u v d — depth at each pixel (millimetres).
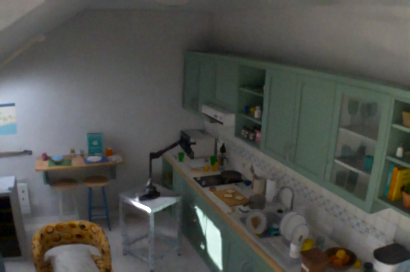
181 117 4714
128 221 4569
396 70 2023
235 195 3394
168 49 4393
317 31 2687
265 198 3208
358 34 2291
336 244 2593
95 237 3011
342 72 2433
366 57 2250
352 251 2446
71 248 3798
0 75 3585
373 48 2181
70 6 1940
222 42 4221
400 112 1765
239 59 3174
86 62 4006
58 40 3789
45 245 2850
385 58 2096
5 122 3748
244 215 3040
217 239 3281
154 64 4370
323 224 2757
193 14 4400
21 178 3996
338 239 2591
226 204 3242
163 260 3783
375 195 1869
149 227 3408
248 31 3656
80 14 3815
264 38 3395
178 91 4600
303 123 2461
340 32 2454
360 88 1933
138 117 4466
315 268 2110
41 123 3953
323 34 2628
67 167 3820
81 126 4181
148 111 4501
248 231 2773
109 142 4387
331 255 2386
